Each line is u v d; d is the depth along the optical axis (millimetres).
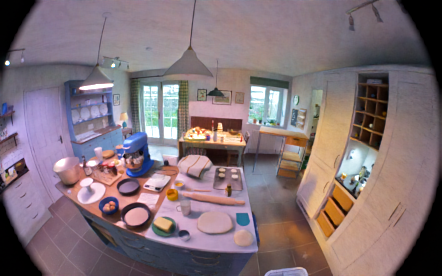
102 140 2208
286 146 3700
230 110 3688
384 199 416
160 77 3496
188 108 3613
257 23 982
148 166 1204
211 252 580
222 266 667
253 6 717
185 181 1100
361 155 1050
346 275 358
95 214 554
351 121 972
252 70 3341
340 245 699
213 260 620
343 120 1096
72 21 386
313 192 1510
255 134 3796
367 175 968
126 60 2122
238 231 628
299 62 1928
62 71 1163
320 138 1528
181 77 839
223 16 921
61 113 1323
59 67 1060
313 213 1374
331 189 1193
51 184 1005
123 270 685
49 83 933
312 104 2498
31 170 600
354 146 1025
